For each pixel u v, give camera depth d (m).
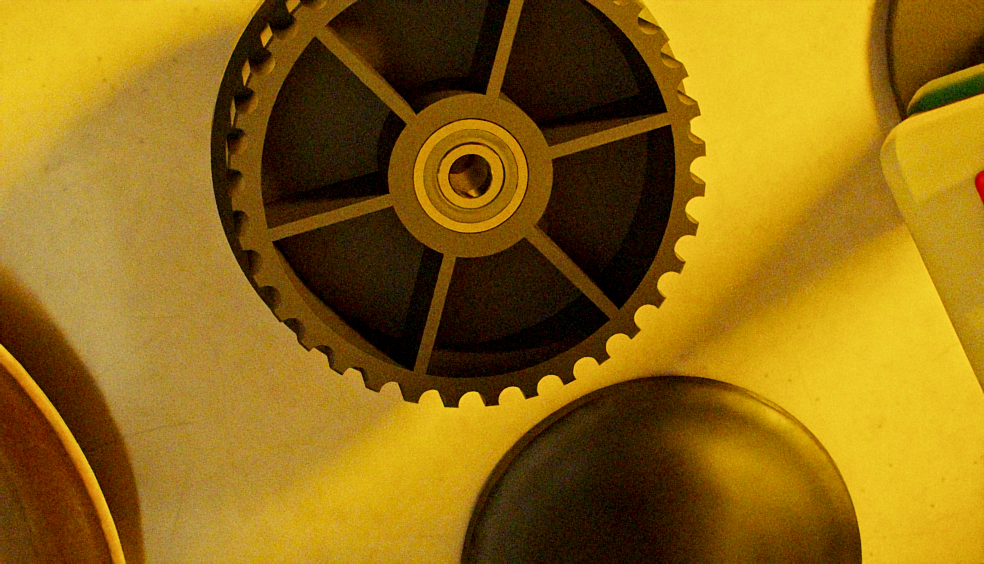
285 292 0.397
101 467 0.474
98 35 0.454
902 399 0.497
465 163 0.429
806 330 0.490
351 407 0.479
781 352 0.491
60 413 0.470
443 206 0.398
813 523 0.491
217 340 0.472
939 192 0.325
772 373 0.491
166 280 0.467
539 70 0.421
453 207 0.398
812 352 0.492
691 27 0.471
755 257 0.485
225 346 0.472
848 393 0.495
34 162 0.458
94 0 0.452
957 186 0.323
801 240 0.485
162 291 0.468
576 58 0.422
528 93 0.422
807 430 0.492
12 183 0.458
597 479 0.479
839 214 0.485
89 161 0.459
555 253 0.403
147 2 0.454
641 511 0.473
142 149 0.460
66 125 0.457
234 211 0.417
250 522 0.482
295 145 0.418
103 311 0.467
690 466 0.479
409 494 0.485
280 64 0.388
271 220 0.401
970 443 0.502
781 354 0.491
